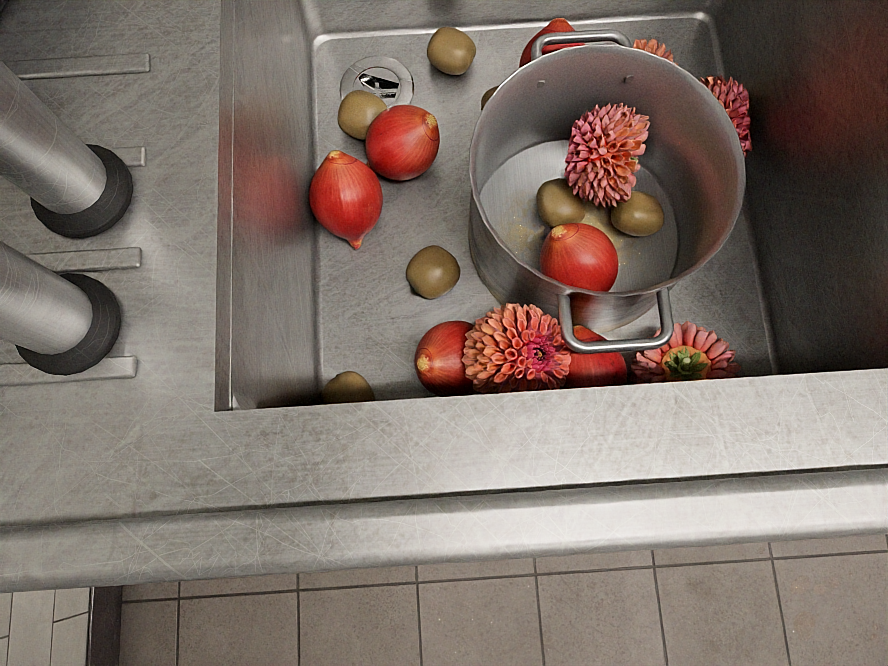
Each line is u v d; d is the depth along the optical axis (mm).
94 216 367
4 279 280
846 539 1177
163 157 390
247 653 1140
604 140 603
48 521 342
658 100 614
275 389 491
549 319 581
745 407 353
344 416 354
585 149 614
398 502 326
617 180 608
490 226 542
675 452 348
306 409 355
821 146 567
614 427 351
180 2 415
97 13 413
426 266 649
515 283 589
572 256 609
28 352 347
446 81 740
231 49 432
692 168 635
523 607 1155
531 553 318
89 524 323
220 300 377
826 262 570
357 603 1158
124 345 364
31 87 401
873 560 1169
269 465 348
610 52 581
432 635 1145
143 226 380
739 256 690
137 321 367
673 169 668
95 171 356
